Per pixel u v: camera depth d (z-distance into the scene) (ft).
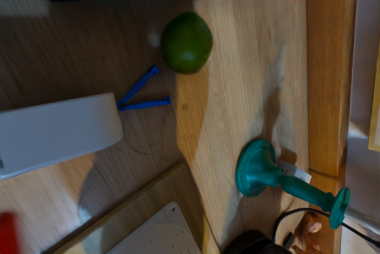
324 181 1.211
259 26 0.803
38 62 0.437
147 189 0.614
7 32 0.402
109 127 0.316
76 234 0.547
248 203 0.979
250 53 0.802
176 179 0.662
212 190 0.819
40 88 0.447
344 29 0.855
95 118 0.295
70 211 0.528
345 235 1.359
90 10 0.474
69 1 0.423
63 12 0.446
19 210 0.465
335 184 1.151
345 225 1.019
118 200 0.598
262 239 0.976
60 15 0.444
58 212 0.512
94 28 0.485
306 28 0.992
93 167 0.541
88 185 0.542
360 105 1.007
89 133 0.293
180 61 0.461
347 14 0.843
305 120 1.152
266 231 1.127
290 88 1.007
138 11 0.535
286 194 1.182
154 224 0.625
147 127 0.609
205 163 0.770
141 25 0.545
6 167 0.247
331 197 0.628
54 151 0.272
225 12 0.696
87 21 0.474
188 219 0.724
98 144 0.303
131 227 0.599
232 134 0.827
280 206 1.166
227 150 0.827
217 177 0.822
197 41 0.442
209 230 0.799
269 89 0.912
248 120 0.868
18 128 0.247
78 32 0.468
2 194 0.443
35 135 0.257
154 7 0.556
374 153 1.026
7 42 0.404
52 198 0.499
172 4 0.584
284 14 0.878
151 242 0.552
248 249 0.933
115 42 0.517
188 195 0.704
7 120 0.240
